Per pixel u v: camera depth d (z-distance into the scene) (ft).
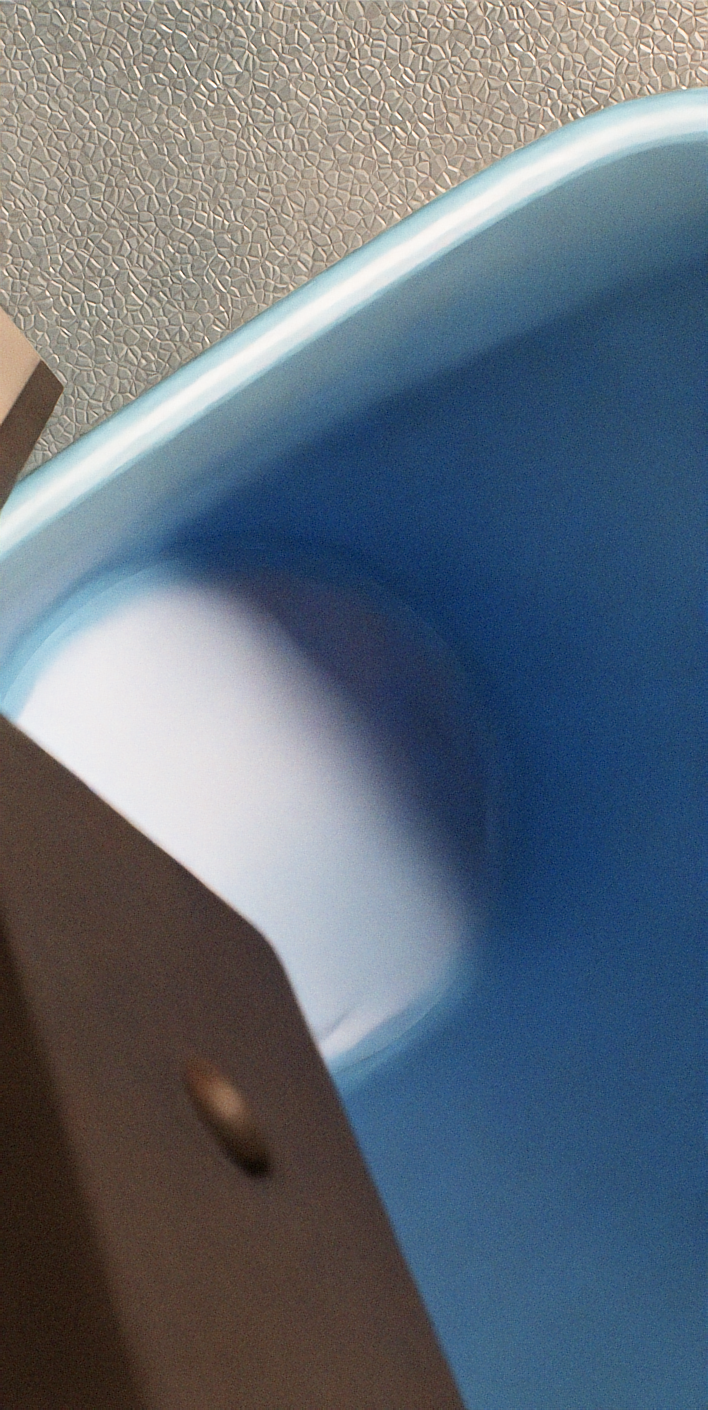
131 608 0.619
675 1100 0.518
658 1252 0.470
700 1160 0.491
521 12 0.899
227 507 0.570
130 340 0.941
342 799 0.634
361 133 0.914
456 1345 0.476
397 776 0.637
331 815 0.633
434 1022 0.635
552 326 0.411
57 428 0.953
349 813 0.634
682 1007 0.540
